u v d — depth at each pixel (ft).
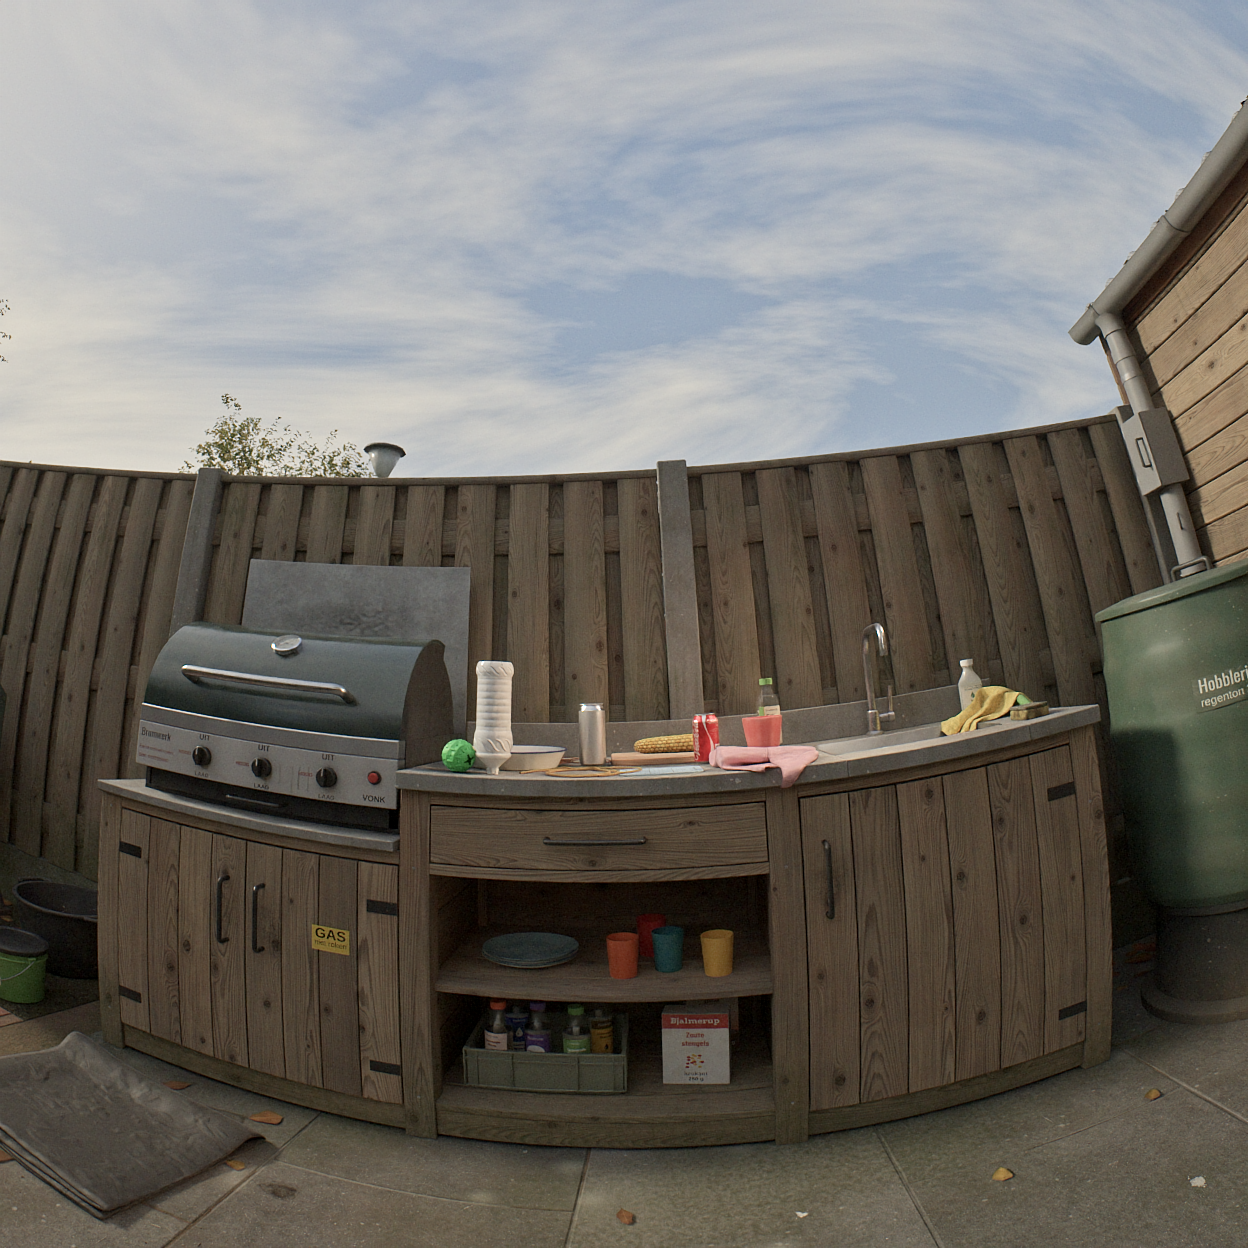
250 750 4.376
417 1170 2.097
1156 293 6.751
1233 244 5.446
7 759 5.781
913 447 7.323
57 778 5.714
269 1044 2.914
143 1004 2.983
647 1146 2.457
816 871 3.588
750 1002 4.159
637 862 3.767
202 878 3.704
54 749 6.004
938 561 6.591
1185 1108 1.298
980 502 6.873
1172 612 3.978
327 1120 2.525
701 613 6.716
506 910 4.873
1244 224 5.268
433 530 7.382
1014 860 3.365
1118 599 5.985
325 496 7.696
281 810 4.196
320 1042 2.970
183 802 4.049
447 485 7.689
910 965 3.067
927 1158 1.823
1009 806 3.602
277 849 3.877
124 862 3.720
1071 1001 2.584
